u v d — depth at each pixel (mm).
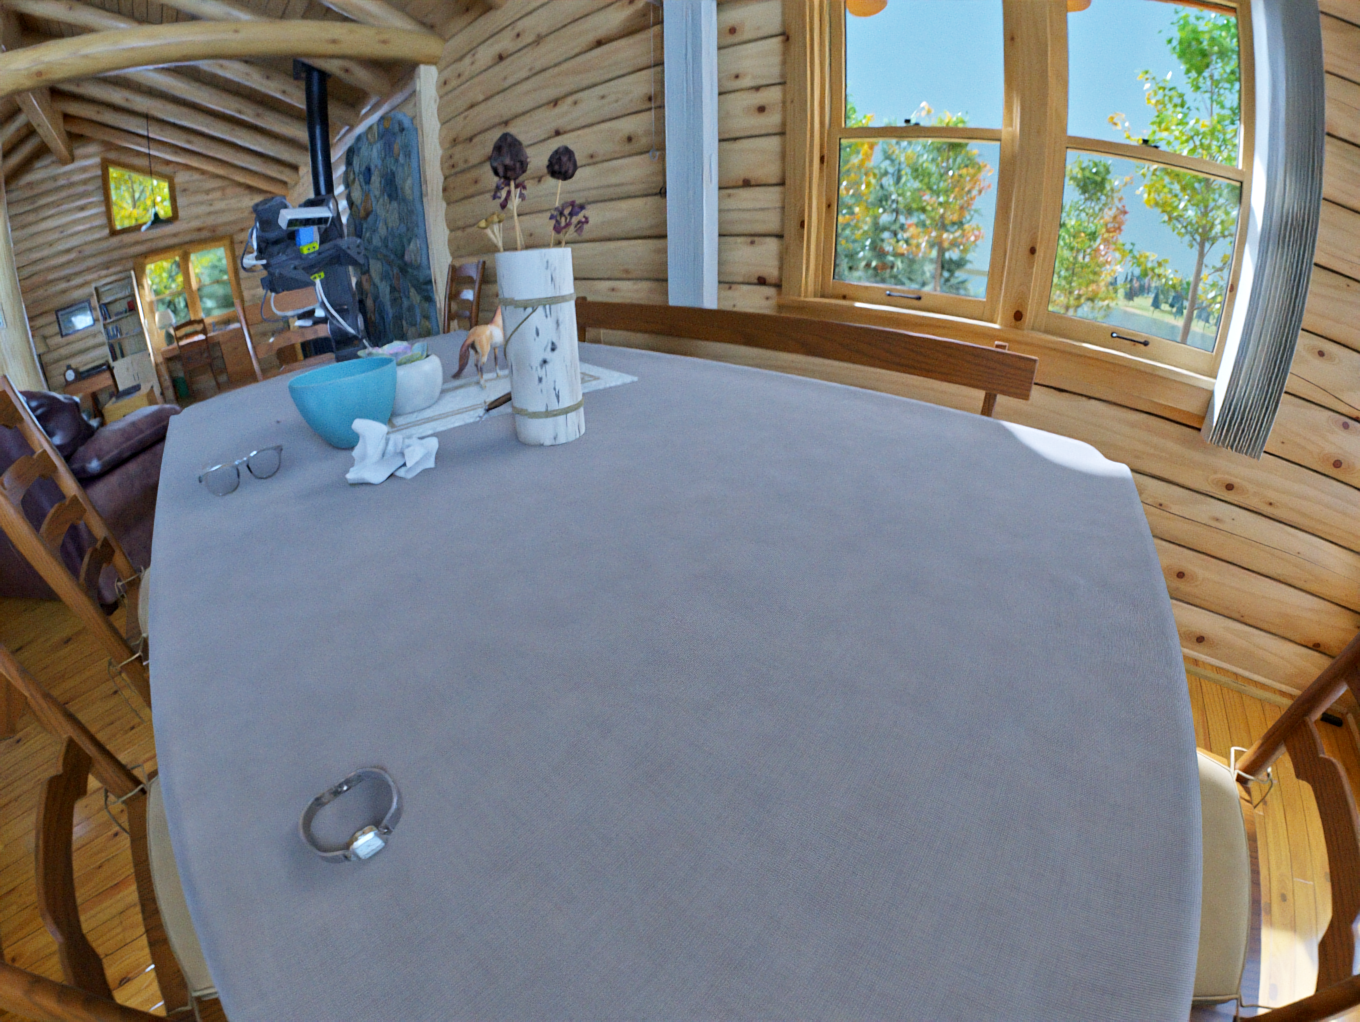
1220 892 246
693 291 1714
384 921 167
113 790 349
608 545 466
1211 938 211
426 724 279
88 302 3679
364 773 235
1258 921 209
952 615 364
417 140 2628
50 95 1695
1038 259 1116
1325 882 352
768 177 1496
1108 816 193
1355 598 657
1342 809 183
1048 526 477
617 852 214
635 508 529
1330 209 480
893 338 1149
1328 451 671
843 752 263
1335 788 207
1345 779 200
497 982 151
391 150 2787
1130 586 367
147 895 274
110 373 4016
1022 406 1277
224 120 3123
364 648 335
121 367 4189
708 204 1551
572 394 682
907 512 513
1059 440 699
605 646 348
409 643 343
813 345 1289
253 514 522
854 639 348
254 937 137
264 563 428
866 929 171
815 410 825
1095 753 232
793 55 1216
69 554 1095
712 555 450
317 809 213
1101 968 122
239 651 315
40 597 1181
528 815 230
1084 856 177
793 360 1720
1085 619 342
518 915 181
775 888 195
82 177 2997
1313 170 435
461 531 490
